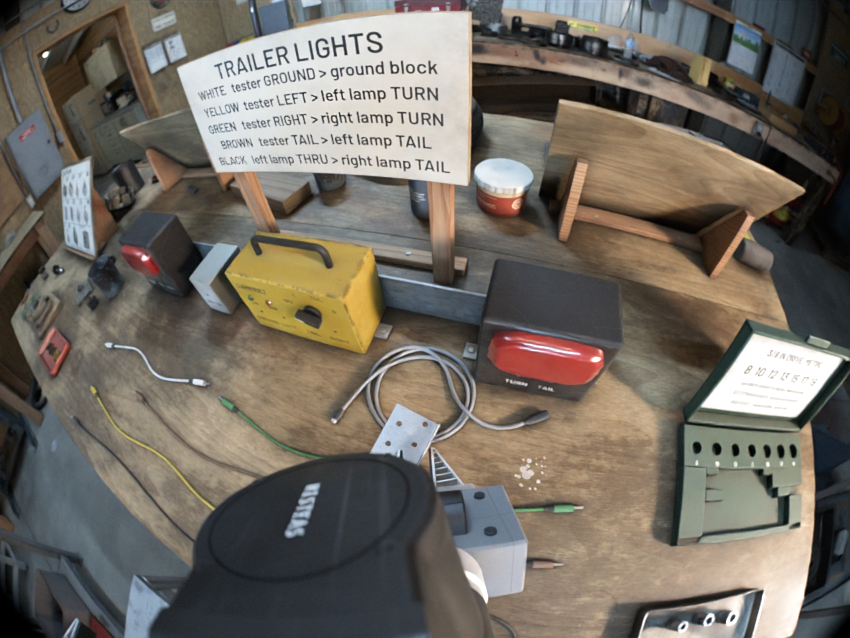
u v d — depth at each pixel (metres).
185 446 0.388
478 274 0.568
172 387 0.448
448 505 0.141
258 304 0.462
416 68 0.285
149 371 0.465
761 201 0.387
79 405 0.408
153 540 0.870
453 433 0.406
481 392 0.442
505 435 0.403
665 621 0.214
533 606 0.267
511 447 0.393
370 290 0.455
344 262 0.416
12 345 1.082
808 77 1.165
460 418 0.416
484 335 0.354
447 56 0.268
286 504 0.064
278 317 0.474
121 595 0.628
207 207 0.763
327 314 0.418
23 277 1.178
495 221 0.650
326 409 0.433
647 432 0.385
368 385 0.448
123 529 0.861
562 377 0.347
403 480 0.069
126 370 0.464
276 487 0.074
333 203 0.714
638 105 2.281
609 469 0.362
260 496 0.069
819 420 0.970
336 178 0.730
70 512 0.809
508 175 0.620
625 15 1.685
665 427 0.385
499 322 0.332
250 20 2.321
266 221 0.560
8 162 0.787
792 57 1.100
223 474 0.369
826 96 1.063
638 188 0.533
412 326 0.510
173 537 0.299
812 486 0.254
